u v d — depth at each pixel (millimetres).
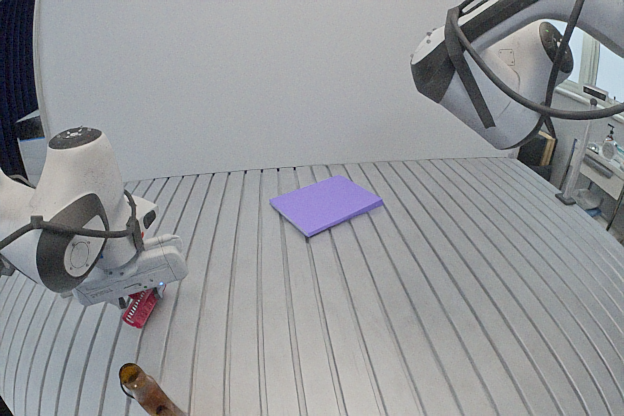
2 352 245
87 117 732
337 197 763
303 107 866
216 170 916
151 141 825
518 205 774
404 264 582
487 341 416
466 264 586
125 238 323
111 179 279
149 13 635
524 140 316
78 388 286
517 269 555
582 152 702
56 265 192
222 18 694
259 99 831
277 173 943
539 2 185
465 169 980
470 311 474
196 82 769
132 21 633
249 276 548
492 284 524
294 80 821
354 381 374
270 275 553
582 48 1545
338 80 842
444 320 461
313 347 423
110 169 276
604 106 1451
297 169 941
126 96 738
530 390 323
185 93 778
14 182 207
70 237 207
